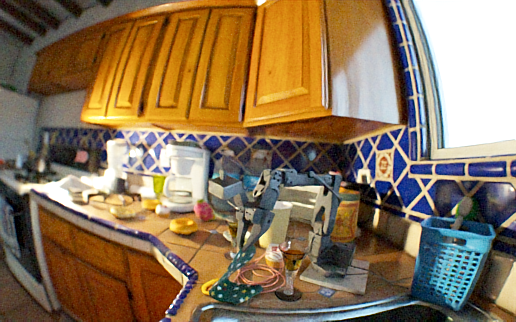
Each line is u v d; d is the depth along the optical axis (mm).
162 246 464
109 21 929
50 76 915
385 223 633
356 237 666
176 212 838
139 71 910
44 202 521
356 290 309
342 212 568
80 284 513
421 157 494
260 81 813
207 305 261
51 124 1217
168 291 523
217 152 1184
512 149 195
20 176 559
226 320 231
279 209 546
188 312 236
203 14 929
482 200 242
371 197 777
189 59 901
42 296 414
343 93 573
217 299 285
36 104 1154
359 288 312
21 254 433
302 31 661
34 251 477
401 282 317
